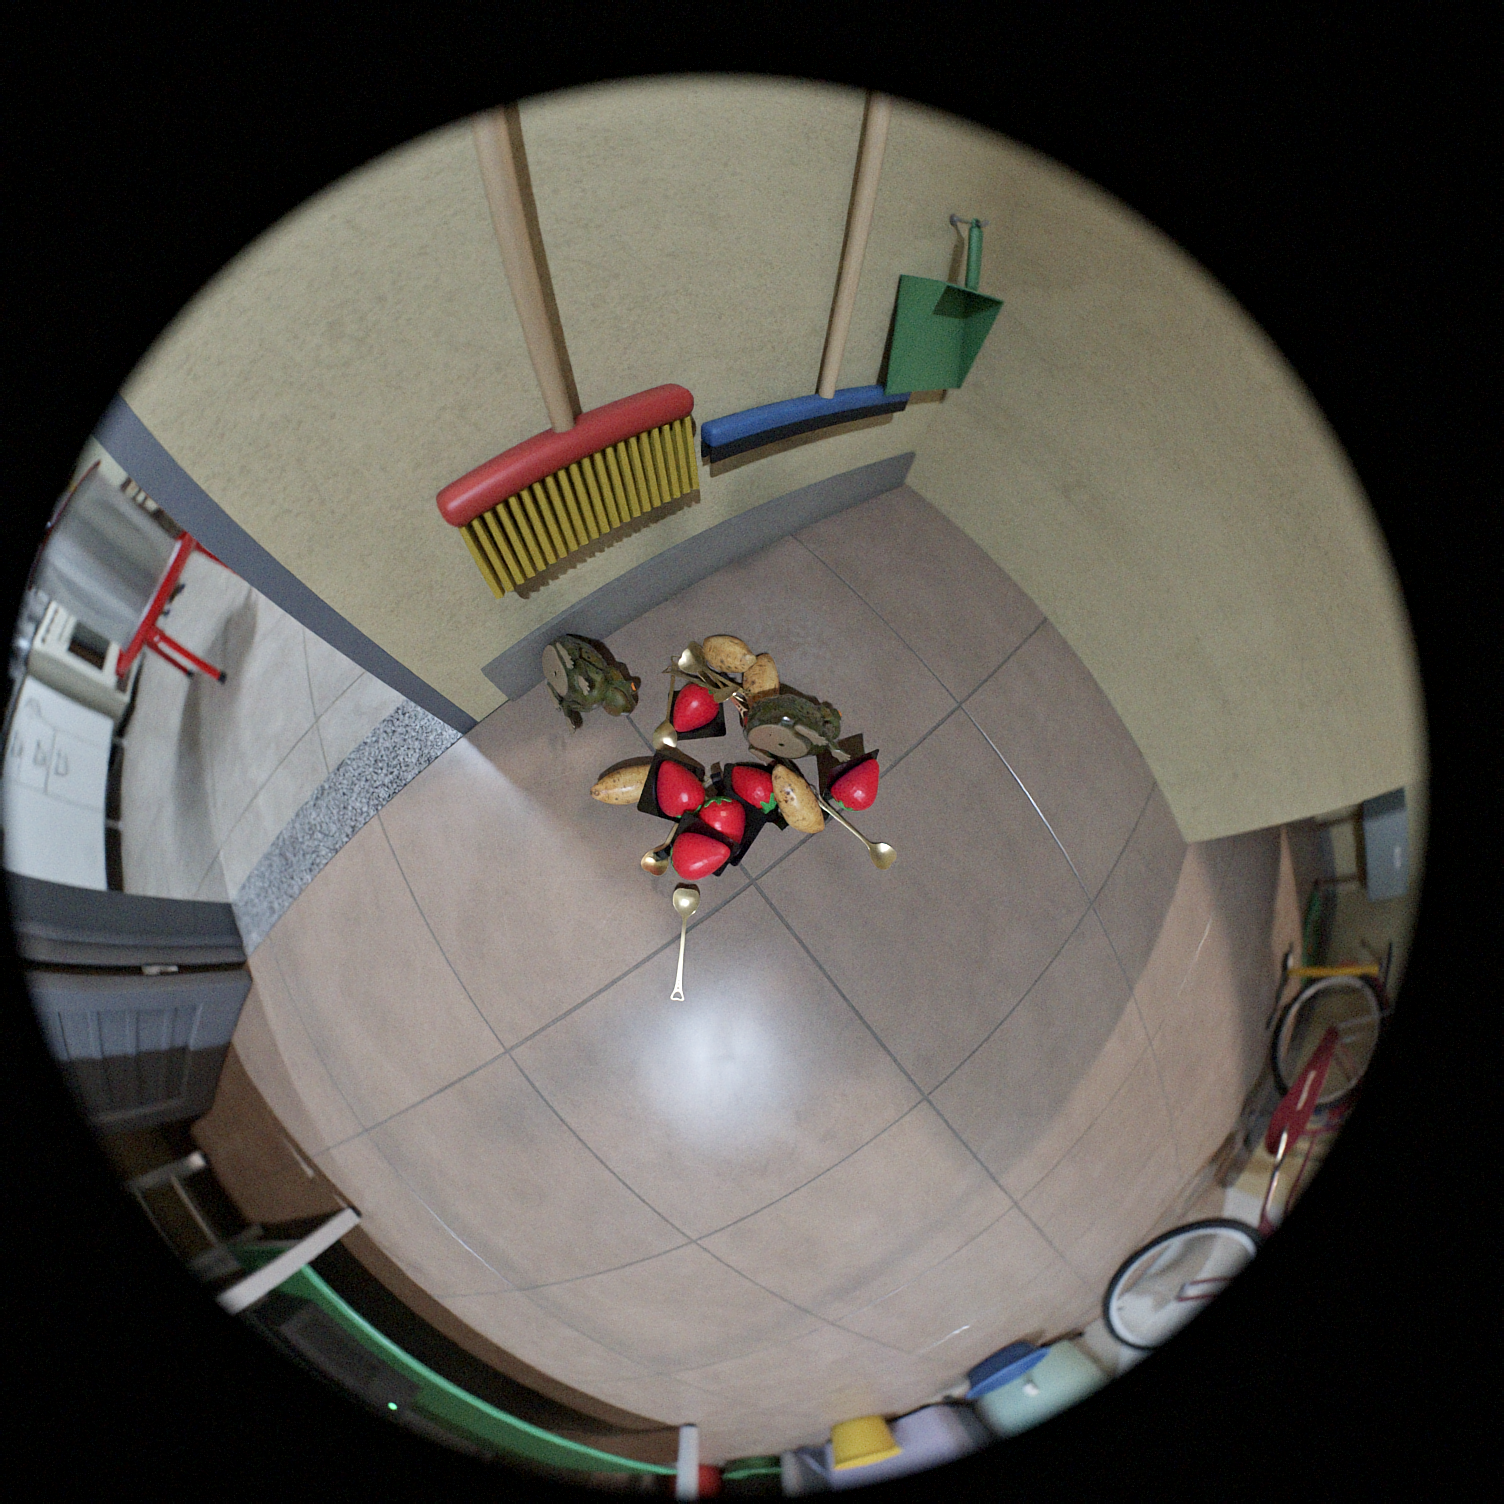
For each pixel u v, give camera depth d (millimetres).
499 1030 492
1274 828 553
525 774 577
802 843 559
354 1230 332
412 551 298
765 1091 479
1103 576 486
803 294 239
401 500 246
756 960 523
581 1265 382
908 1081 478
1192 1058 424
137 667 714
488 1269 357
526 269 111
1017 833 561
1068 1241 328
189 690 640
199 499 88
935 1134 452
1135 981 492
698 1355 302
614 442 300
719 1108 473
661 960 522
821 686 611
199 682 644
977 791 576
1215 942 492
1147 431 231
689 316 232
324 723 599
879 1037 497
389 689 612
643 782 524
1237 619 268
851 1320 331
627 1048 493
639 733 593
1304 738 197
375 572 284
